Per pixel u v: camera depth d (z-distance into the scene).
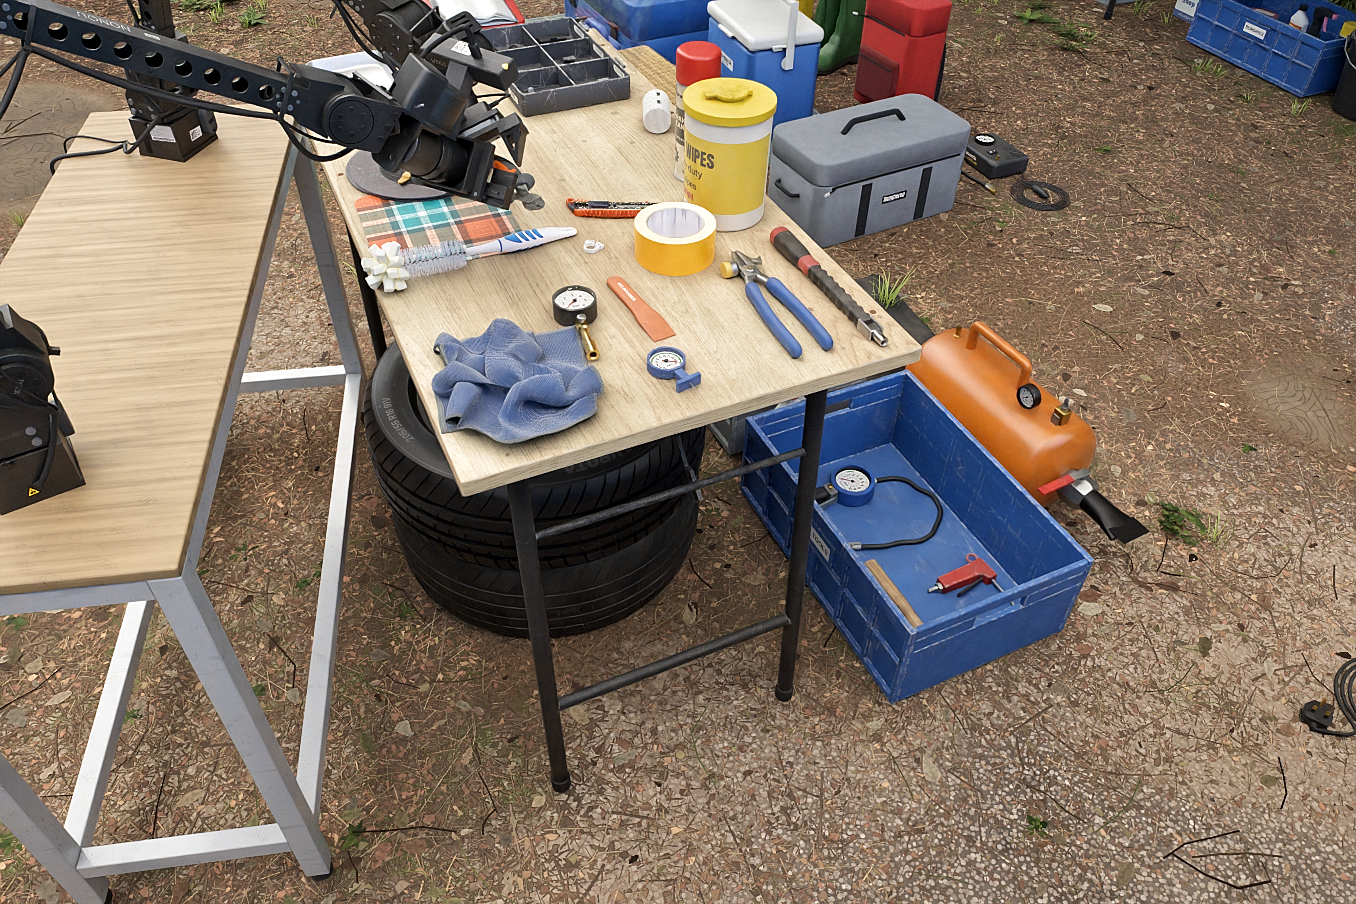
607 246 1.441
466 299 1.339
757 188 1.445
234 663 1.230
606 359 1.254
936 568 2.079
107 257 1.496
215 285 1.450
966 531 2.156
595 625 1.928
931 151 2.947
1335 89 3.899
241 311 1.407
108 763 1.599
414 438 1.716
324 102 1.071
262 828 1.510
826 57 3.860
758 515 2.177
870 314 1.338
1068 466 2.074
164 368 1.313
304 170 1.945
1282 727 1.839
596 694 1.595
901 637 1.754
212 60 0.987
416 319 1.304
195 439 1.217
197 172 1.686
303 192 1.975
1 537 1.097
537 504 1.649
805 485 1.506
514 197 1.309
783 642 1.756
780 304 1.349
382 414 1.761
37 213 1.582
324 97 1.068
